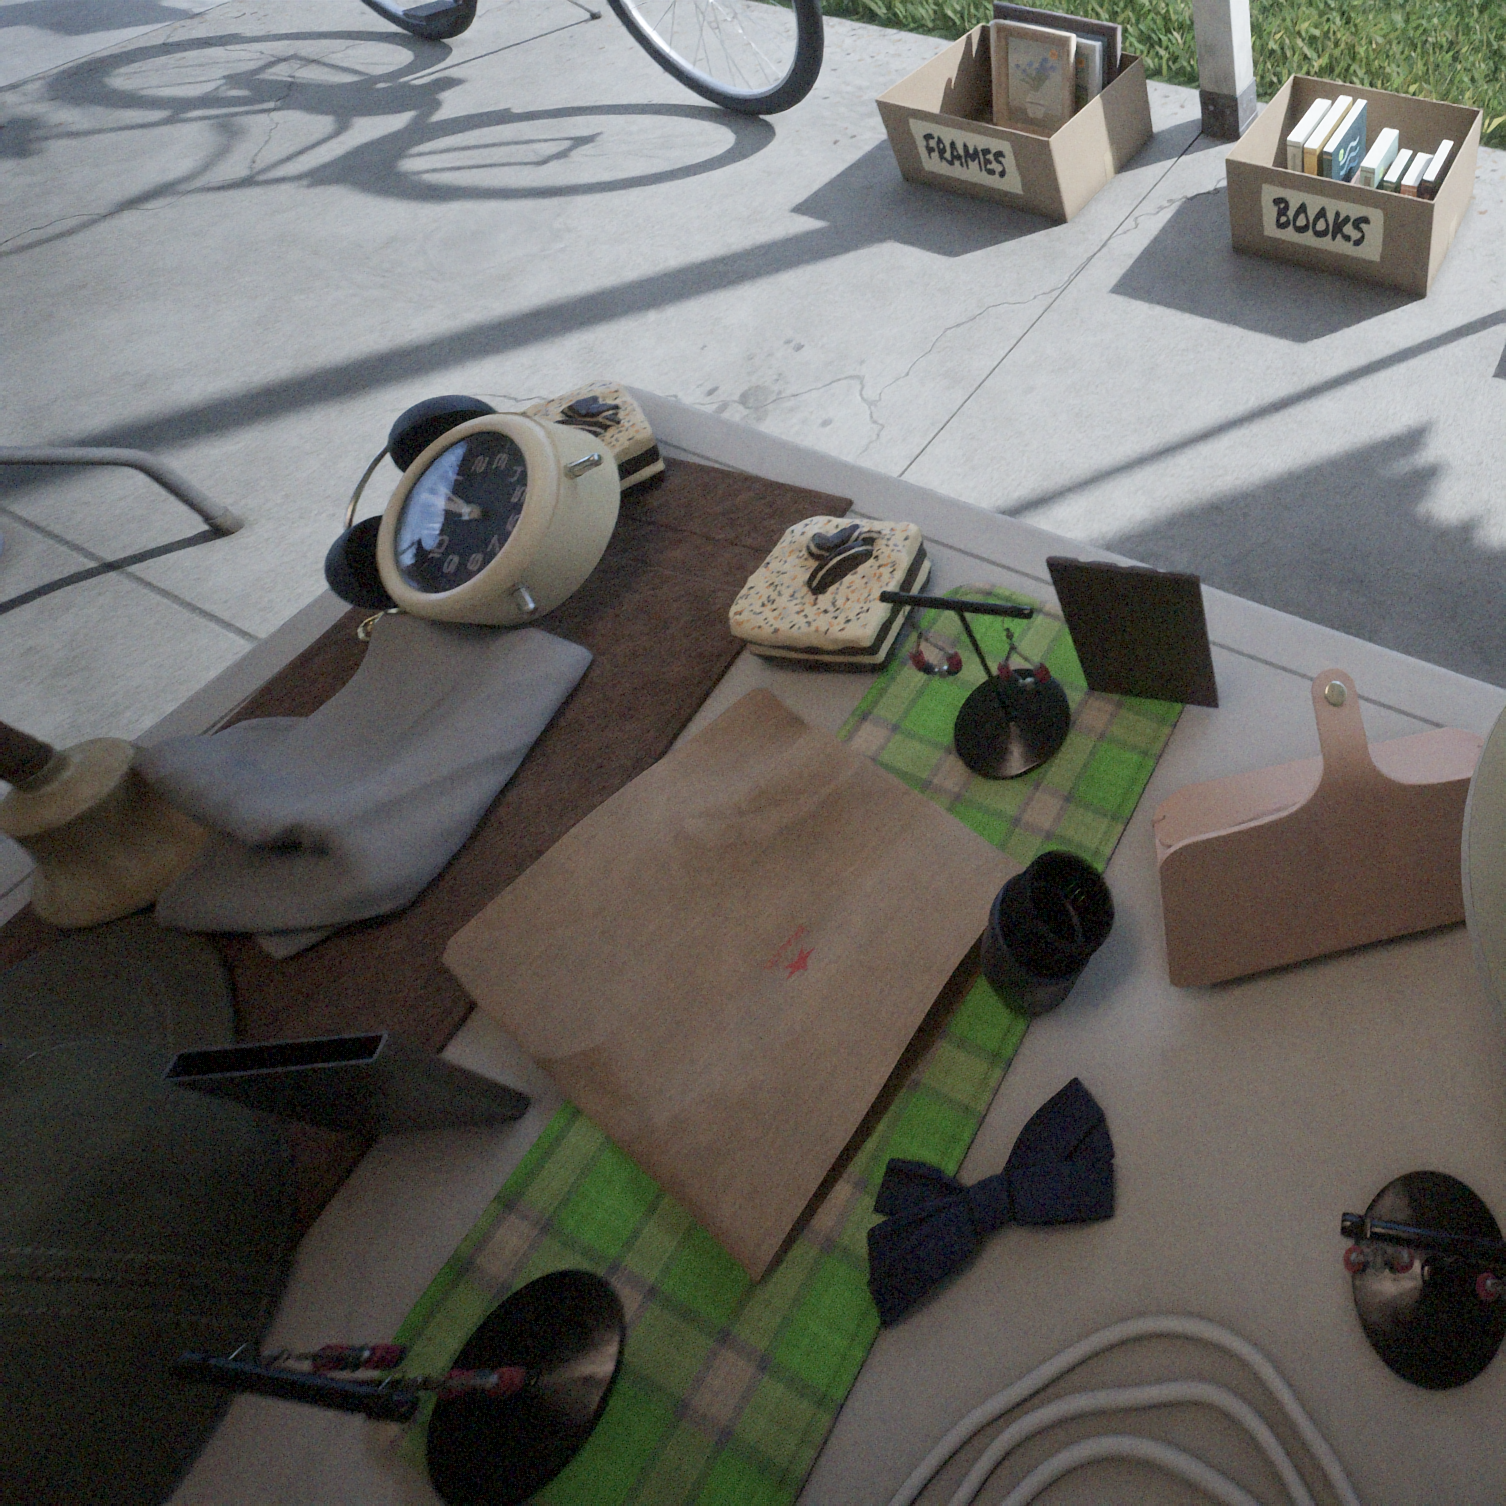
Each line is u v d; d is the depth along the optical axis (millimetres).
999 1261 368
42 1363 302
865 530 558
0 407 1704
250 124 2366
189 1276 334
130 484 1579
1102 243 2000
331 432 1654
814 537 543
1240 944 408
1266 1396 342
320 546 1489
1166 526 1498
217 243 2031
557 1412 337
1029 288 1902
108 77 2539
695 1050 413
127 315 1873
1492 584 1419
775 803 468
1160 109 2373
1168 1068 410
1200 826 452
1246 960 415
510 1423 335
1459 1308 354
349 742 498
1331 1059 412
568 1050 411
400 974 434
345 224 2074
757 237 2027
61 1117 333
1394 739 496
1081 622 478
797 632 511
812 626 513
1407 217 1760
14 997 425
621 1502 325
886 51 2598
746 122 2350
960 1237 362
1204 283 1907
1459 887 420
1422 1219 372
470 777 474
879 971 421
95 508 1545
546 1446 331
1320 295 1877
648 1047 412
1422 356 1756
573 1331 351
